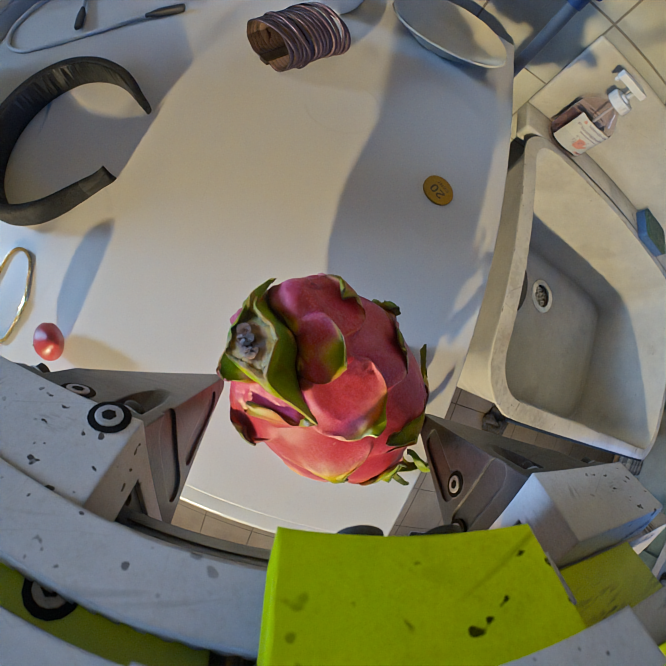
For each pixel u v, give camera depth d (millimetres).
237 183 168
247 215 168
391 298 179
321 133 179
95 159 152
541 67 277
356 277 176
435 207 188
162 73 163
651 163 282
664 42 130
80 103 149
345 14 192
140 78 159
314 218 174
